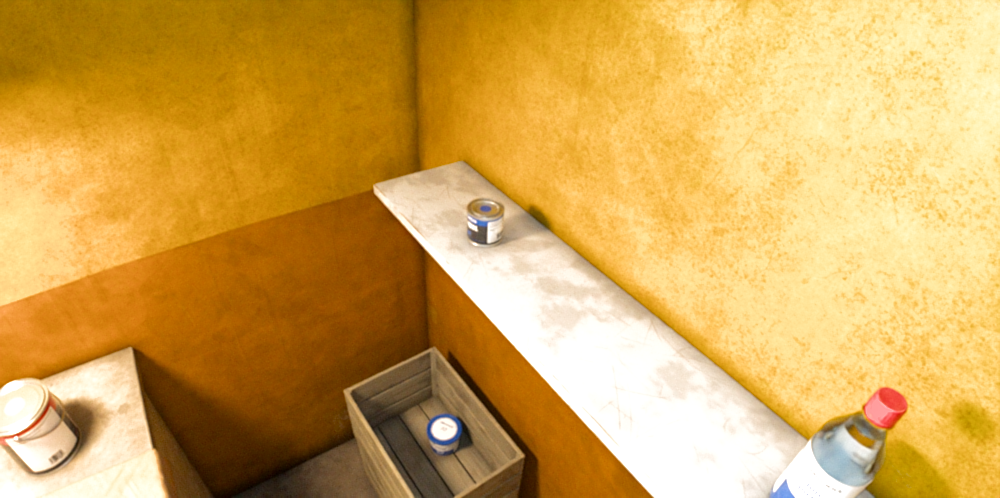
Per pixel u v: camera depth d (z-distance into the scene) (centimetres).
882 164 53.3
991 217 45.8
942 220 49.9
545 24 89.4
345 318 169.8
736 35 62.2
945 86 45.6
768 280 70.3
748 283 73.2
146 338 131.0
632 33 75.1
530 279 96.5
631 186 85.8
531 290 94.1
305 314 159.0
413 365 175.1
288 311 154.6
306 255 147.5
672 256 83.5
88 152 100.0
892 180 52.9
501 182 118.8
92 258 111.8
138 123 103.3
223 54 106.2
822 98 56.3
